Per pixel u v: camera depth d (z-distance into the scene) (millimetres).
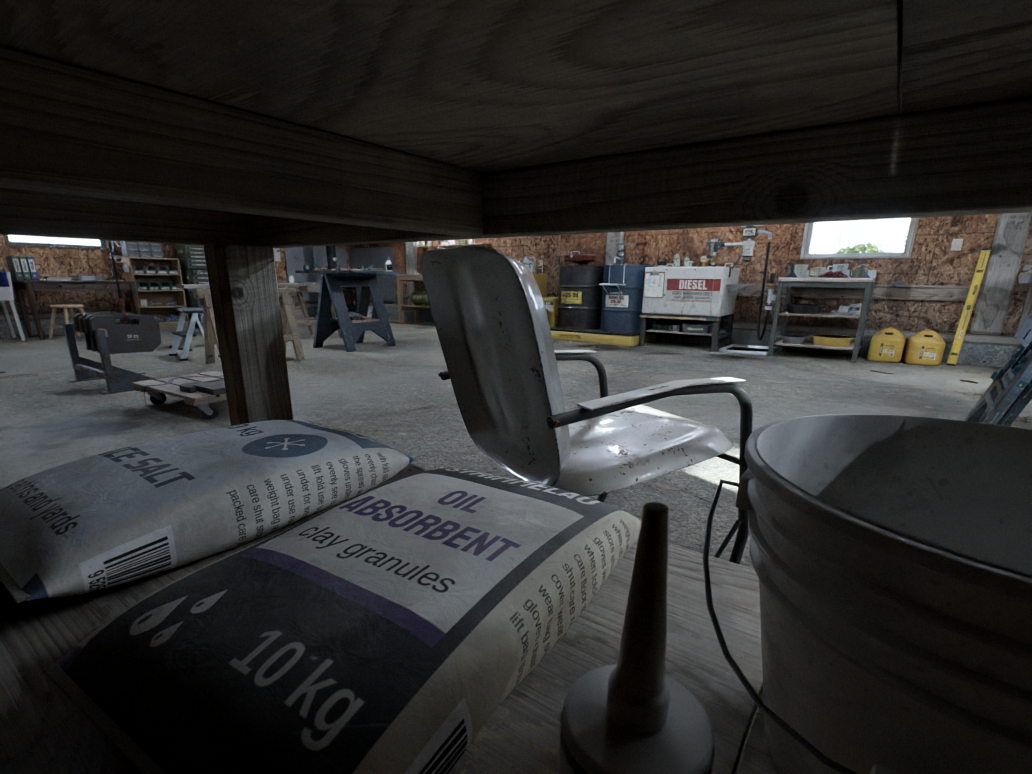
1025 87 357
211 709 307
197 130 393
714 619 309
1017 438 378
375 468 758
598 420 1339
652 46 300
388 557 430
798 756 312
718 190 505
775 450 380
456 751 314
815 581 264
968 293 4600
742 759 358
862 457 415
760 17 266
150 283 6998
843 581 247
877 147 428
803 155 458
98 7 263
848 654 250
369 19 272
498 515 508
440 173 599
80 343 5578
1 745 363
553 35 288
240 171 423
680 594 546
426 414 2806
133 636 365
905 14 262
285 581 398
